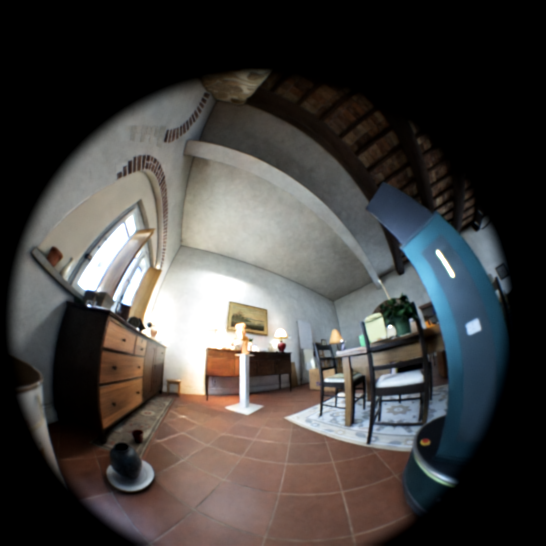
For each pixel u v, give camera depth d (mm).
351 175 931
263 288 3823
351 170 770
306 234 2721
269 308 3680
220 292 3051
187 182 1258
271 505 158
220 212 2127
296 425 974
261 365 2457
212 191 1598
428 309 1941
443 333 111
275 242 3063
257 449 624
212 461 444
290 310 4114
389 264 2975
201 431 798
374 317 582
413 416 352
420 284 2114
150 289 1685
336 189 1390
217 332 2646
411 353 447
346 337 5240
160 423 715
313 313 4772
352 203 1574
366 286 4458
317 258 3519
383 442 328
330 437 646
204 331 2570
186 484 211
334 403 1383
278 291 4122
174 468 291
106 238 489
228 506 142
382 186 177
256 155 945
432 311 1777
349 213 1848
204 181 1341
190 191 1475
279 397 2147
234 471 385
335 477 250
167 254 2143
